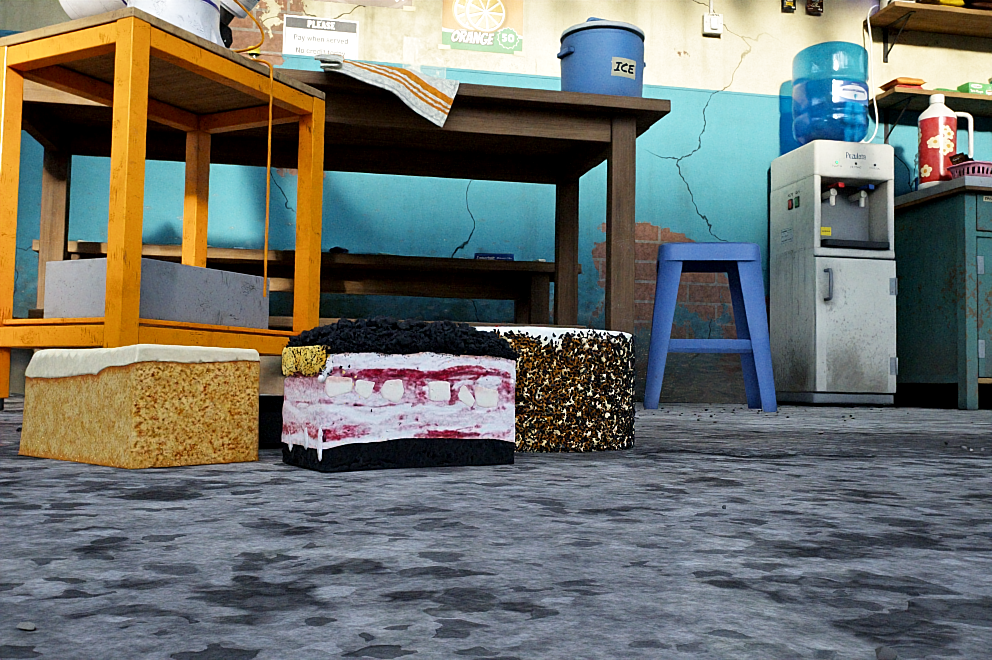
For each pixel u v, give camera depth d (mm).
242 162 2531
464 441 706
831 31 3712
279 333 1722
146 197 3165
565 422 884
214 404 692
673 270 2522
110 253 1401
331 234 3280
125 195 1395
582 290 3450
